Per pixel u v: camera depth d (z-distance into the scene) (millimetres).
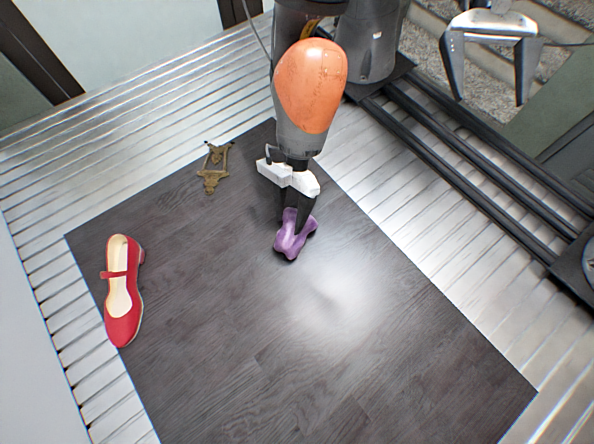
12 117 1047
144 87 994
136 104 961
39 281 713
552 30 1719
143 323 671
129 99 970
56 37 1007
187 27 1257
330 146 894
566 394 627
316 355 646
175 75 1020
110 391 616
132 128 918
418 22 2054
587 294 674
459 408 606
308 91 484
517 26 462
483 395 616
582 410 608
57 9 957
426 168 864
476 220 792
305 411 601
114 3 1039
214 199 810
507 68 1775
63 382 610
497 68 1819
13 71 956
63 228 772
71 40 1039
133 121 937
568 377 634
